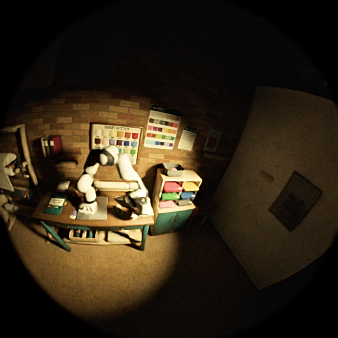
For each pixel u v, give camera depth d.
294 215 0.759
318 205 0.479
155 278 1.002
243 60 0.912
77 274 0.631
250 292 0.759
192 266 1.263
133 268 1.051
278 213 0.982
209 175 1.879
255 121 1.375
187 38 0.638
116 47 0.505
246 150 1.578
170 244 1.566
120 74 0.703
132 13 0.297
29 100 0.330
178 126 1.214
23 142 0.433
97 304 0.422
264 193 1.246
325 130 0.389
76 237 0.891
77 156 0.846
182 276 1.094
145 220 0.942
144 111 0.993
